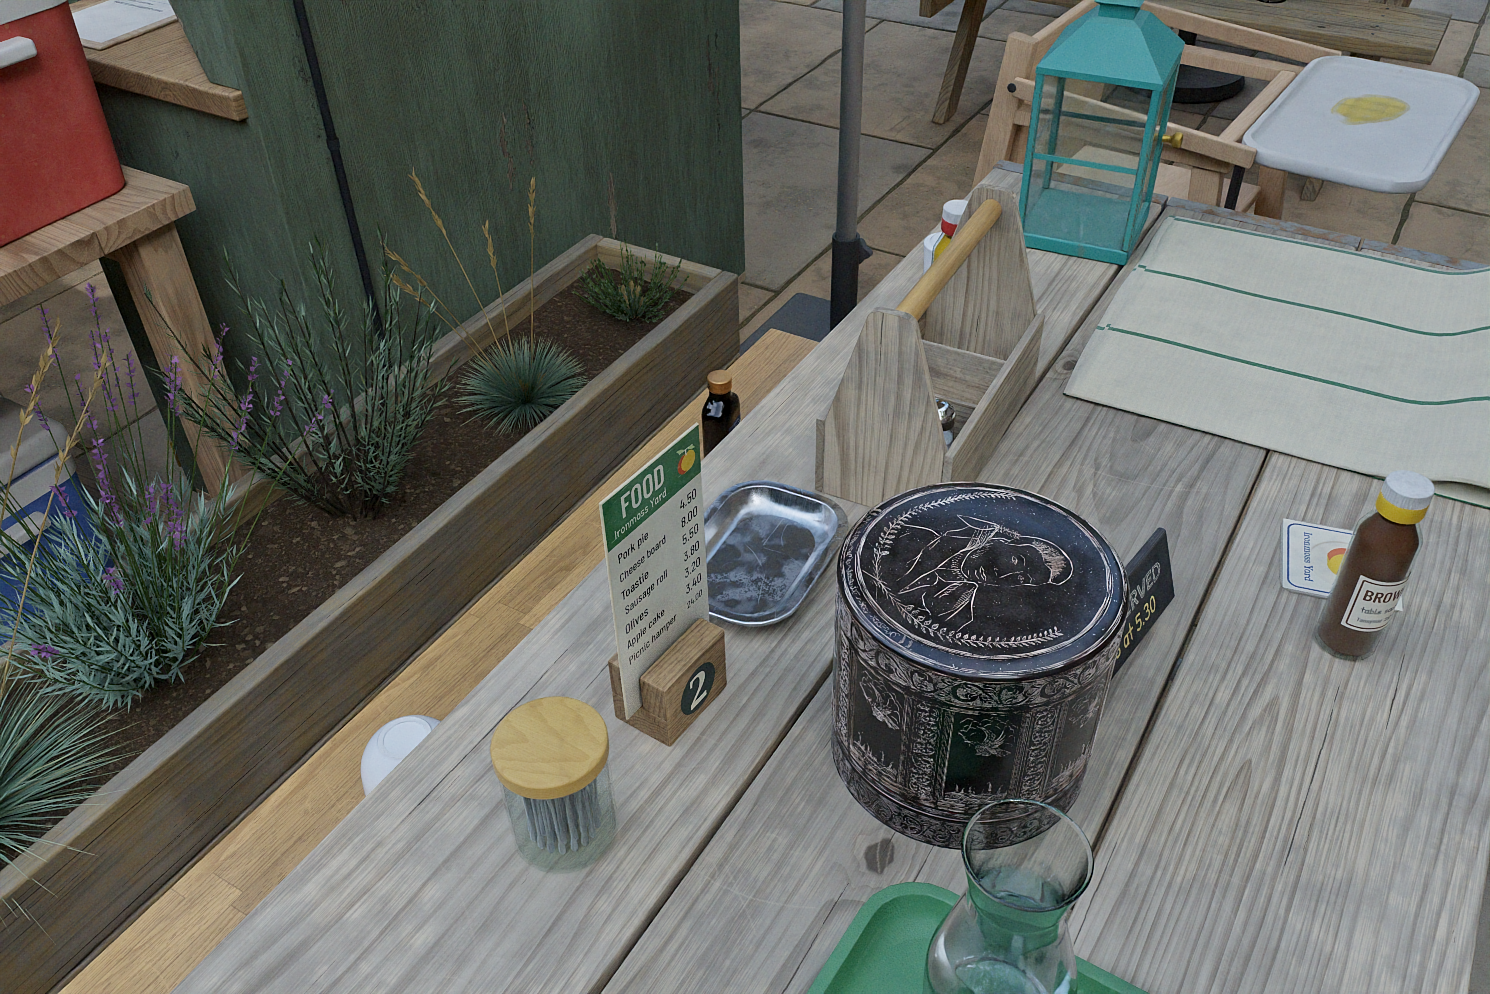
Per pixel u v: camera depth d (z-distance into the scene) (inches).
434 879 31.69
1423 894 30.83
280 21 58.56
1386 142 63.59
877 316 37.84
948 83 140.24
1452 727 34.88
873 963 29.45
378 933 30.53
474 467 66.87
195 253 68.64
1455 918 30.31
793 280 114.89
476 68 70.98
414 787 33.93
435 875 31.78
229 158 62.01
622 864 31.93
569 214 83.11
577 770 29.63
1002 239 44.97
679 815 33.07
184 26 57.95
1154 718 73.78
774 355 71.97
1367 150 62.89
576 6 76.88
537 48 74.98
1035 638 28.40
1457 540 40.90
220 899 44.89
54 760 51.91
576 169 82.19
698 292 77.49
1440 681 36.20
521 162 77.08
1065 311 52.48
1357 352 49.22
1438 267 54.74
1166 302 52.24
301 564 60.99
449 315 75.80
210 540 56.27
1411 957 29.54
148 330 65.41
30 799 49.47
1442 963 29.41
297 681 55.12
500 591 57.08
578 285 81.73
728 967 29.67
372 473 60.25
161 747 50.21
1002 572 29.85
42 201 57.67
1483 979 60.74
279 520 63.57
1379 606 35.24
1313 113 66.58
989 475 44.00
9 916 45.55
